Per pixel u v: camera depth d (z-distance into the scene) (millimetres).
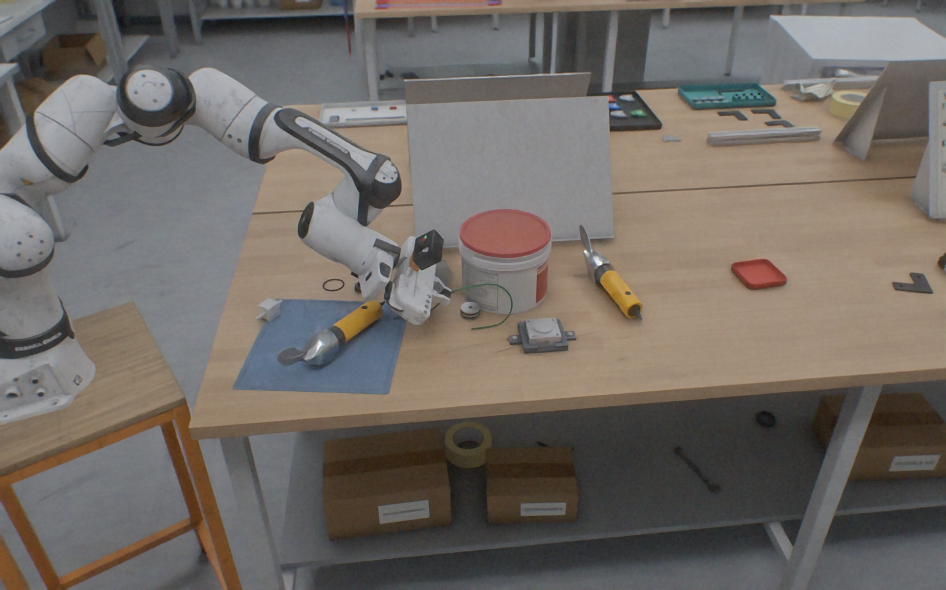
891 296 1577
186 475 1909
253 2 6327
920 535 2116
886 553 2067
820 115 2423
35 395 1351
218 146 4376
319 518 1896
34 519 2167
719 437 2126
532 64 4910
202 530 1973
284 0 6219
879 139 2238
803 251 1727
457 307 1548
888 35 3120
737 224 1833
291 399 1320
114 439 1342
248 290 1602
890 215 1868
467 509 1919
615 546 2087
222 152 4305
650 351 1428
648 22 4509
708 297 1575
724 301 1563
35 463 1276
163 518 2169
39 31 3573
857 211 1886
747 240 1769
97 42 4918
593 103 1731
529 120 1720
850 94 2449
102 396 1387
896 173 2066
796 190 1983
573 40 4565
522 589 1977
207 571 2023
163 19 5615
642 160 2141
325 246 1368
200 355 2784
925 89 2057
